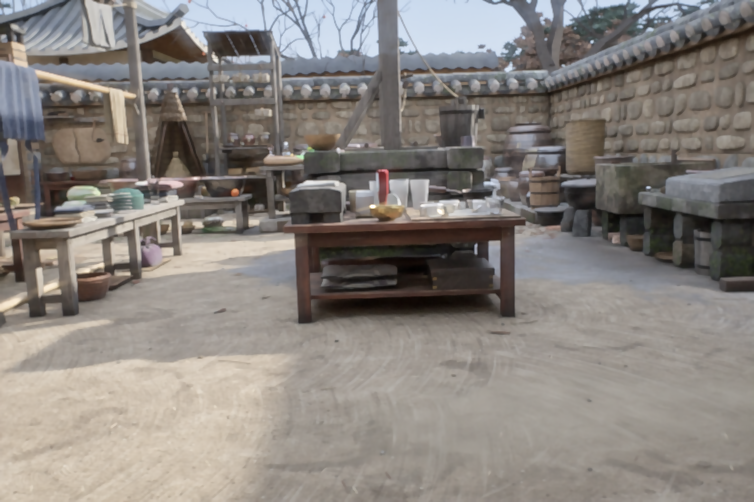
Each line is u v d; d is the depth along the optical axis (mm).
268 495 1471
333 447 1697
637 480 1492
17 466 1657
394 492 1466
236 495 1476
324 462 1617
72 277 3199
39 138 3523
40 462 1673
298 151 8533
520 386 2087
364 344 2588
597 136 6397
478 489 1469
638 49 5871
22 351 2646
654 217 4327
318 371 2286
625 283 3573
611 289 3436
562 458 1603
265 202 9136
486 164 8712
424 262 3445
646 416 1836
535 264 4224
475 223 2849
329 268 3145
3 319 3108
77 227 3230
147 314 3196
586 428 1768
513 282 2919
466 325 2821
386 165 3809
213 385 2181
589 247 4852
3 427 1901
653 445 1661
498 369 2252
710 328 2676
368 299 3370
